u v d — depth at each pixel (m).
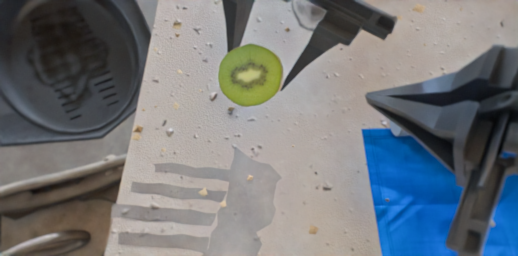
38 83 1.232
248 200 0.399
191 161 0.410
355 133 0.434
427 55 0.477
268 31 0.474
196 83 0.443
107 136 1.110
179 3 0.479
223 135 0.423
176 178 0.403
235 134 0.424
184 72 0.447
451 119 0.244
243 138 0.423
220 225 0.388
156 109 0.428
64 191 1.048
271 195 0.403
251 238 0.386
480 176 0.230
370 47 0.476
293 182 0.409
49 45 1.281
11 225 1.216
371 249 0.391
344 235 0.394
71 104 1.215
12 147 1.081
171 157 0.410
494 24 0.499
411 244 0.395
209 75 0.448
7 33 1.277
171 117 0.426
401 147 0.431
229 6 0.340
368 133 0.434
